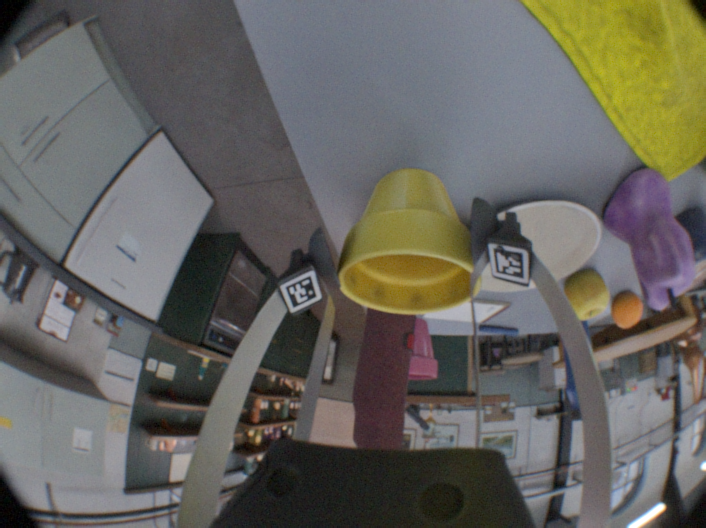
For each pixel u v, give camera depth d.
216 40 0.565
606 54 0.062
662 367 1.030
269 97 0.799
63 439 0.321
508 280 0.097
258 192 1.298
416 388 1.098
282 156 1.063
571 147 0.134
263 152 1.048
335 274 0.134
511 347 3.305
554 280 0.064
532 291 0.346
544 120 0.125
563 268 0.255
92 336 0.840
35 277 0.485
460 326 0.541
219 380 1.985
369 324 0.244
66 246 0.476
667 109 0.057
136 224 0.816
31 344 0.398
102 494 0.434
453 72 0.117
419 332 0.488
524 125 0.134
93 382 0.770
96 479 0.467
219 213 1.513
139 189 0.811
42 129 0.264
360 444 0.176
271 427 2.540
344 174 0.207
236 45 0.596
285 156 1.062
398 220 0.137
